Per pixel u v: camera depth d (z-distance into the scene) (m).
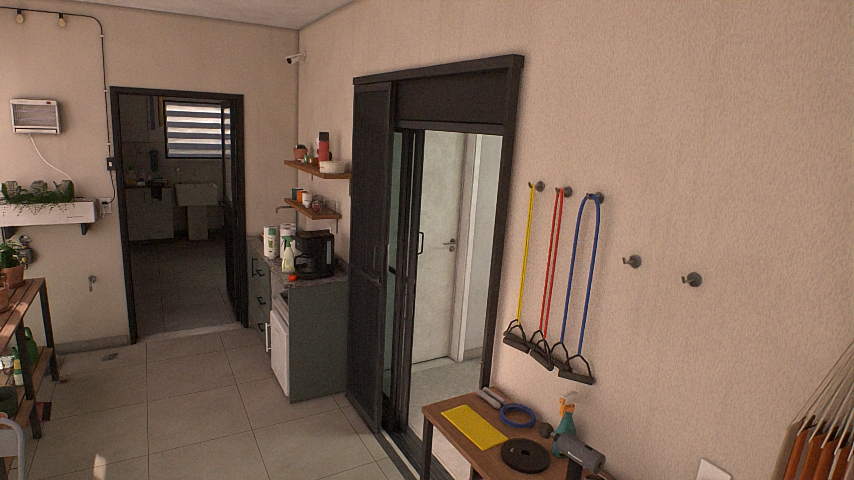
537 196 1.698
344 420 3.162
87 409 3.066
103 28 3.408
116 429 2.896
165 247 6.916
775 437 1.059
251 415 3.146
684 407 1.255
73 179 3.525
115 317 3.881
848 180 0.916
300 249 3.172
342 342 3.407
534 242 1.726
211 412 3.146
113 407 3.112
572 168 1.549
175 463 2.652
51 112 3.321
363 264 3.093
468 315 4.005
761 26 1.034
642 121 1.316
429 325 3.966
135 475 2.534
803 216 0.990
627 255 1.387
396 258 2.834
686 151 1.211
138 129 6.715
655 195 1.296
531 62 1.679
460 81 2.056
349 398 3.414
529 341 1.763
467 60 1.917
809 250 0.984
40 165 3.400
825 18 0.928
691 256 1.217
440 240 3.828
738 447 1.134
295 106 4.241
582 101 1.494
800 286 1.003
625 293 1.400
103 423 2.941
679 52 1.207
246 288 4.374
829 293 0.956
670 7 1.218
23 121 3.282
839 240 0.936
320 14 3.457
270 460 2.737
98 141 3.553
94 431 2.859
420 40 2.334
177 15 3.627
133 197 6.692
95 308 3.791
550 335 1.683
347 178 3.148
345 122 3.271
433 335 4.012
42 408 3.025
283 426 3.056
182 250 6.819
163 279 5.592
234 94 3.955
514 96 1.722
